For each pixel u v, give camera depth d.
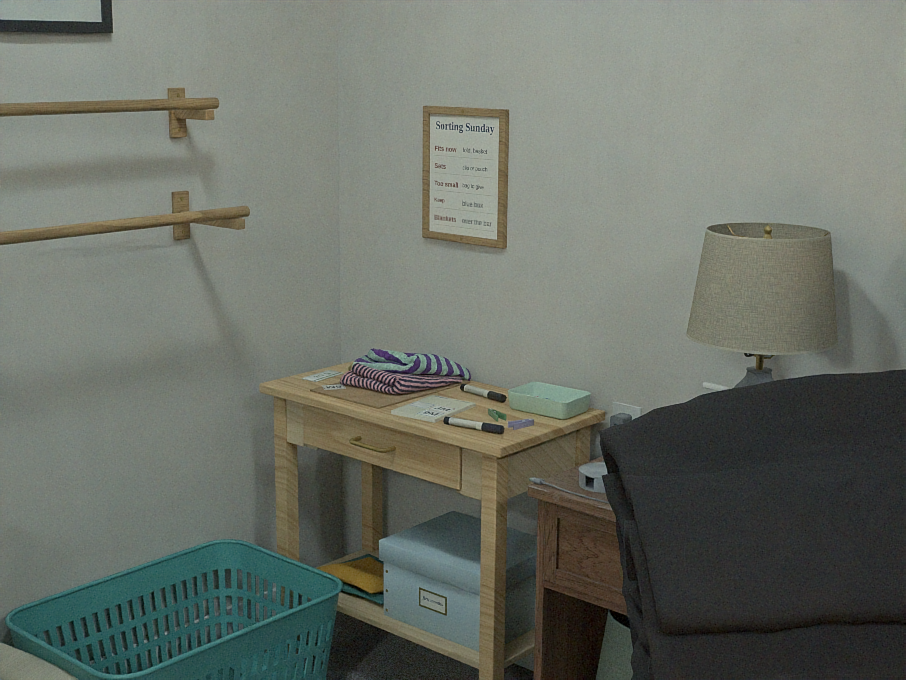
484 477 2.515
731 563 1.407
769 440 1.672
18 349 2.568
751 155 2.413
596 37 2.598
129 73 2.664
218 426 2.986
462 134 2.861
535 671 2.447
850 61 2.259
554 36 2.666
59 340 2.635
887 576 1.387
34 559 2.669
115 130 2.659
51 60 2.526
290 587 2.908
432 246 2.985
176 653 2.946
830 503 1.470
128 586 2.841
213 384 2.956
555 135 2.704
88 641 2.771
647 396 2.655
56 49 2.531
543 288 2.789
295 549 2.977
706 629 1.378
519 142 2.770
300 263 3.101
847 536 1.422
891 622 1.385
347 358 3.237
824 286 2.171
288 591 2.913
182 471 2.926
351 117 3.093
